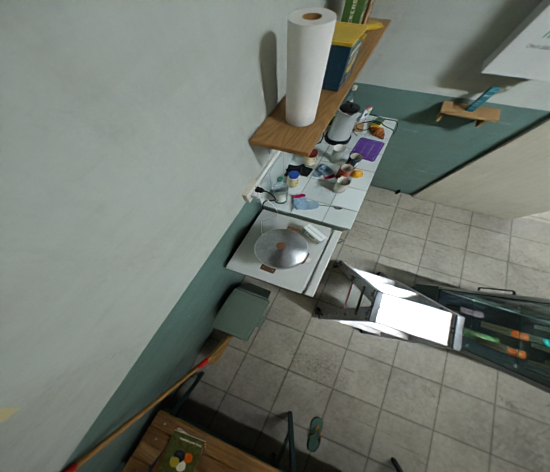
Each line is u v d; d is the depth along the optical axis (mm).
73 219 225
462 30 711
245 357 1361
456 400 1222
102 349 387
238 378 1315
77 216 227
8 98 145
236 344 1396
